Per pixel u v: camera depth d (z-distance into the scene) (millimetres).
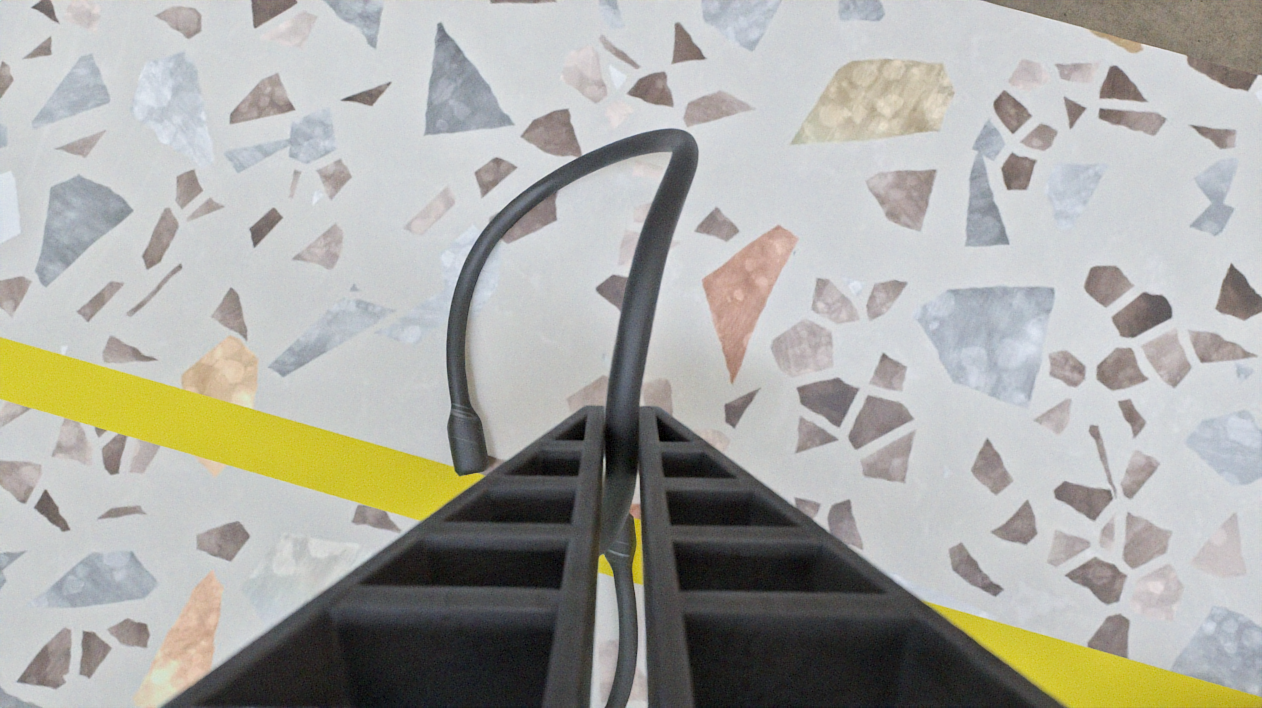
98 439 239
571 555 80
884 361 232
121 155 244
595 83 241
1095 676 223
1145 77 235
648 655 79
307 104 244
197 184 243
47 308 242
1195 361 229
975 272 233
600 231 238
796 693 74
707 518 100
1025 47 237
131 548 236
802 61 239
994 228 233
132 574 235
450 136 241
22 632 235
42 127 246
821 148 237
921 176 235
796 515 90
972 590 226
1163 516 226
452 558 86
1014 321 231
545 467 114
